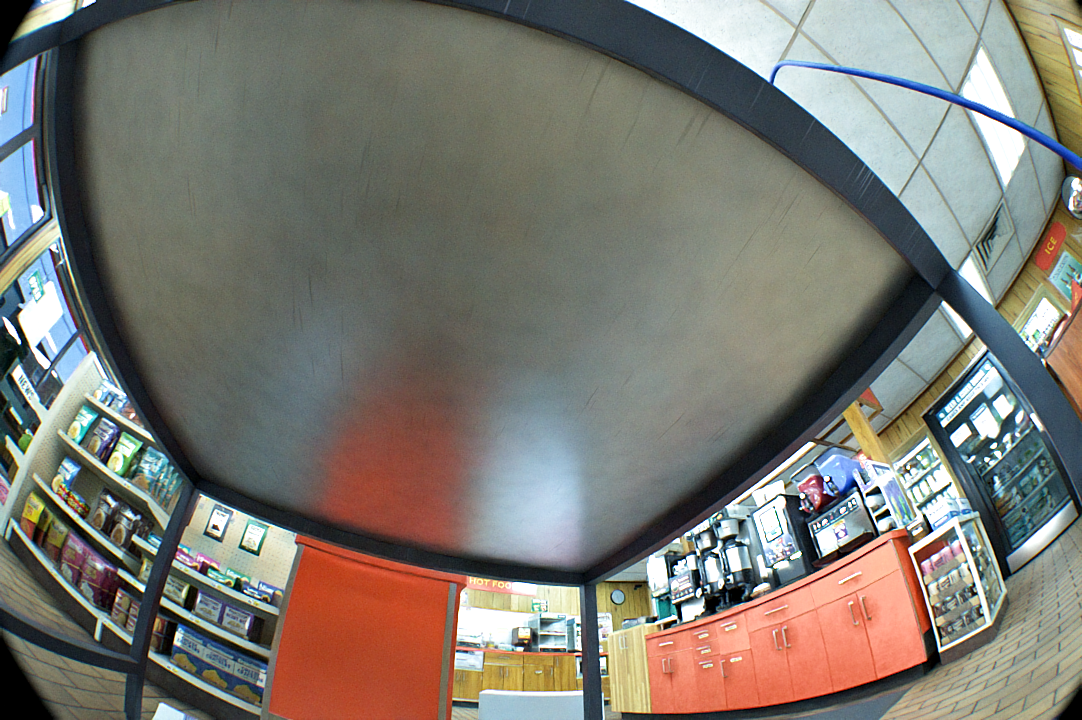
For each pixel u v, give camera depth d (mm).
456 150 297
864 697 930
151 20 128
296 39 208
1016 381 202
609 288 396
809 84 1297
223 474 739
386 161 299
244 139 261
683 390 504
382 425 553
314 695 613
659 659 2444
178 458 661
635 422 549
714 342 447
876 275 374
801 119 233
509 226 348
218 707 566
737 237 353
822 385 508
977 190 1440
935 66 1005
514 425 549
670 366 473
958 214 1601
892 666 884
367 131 278
